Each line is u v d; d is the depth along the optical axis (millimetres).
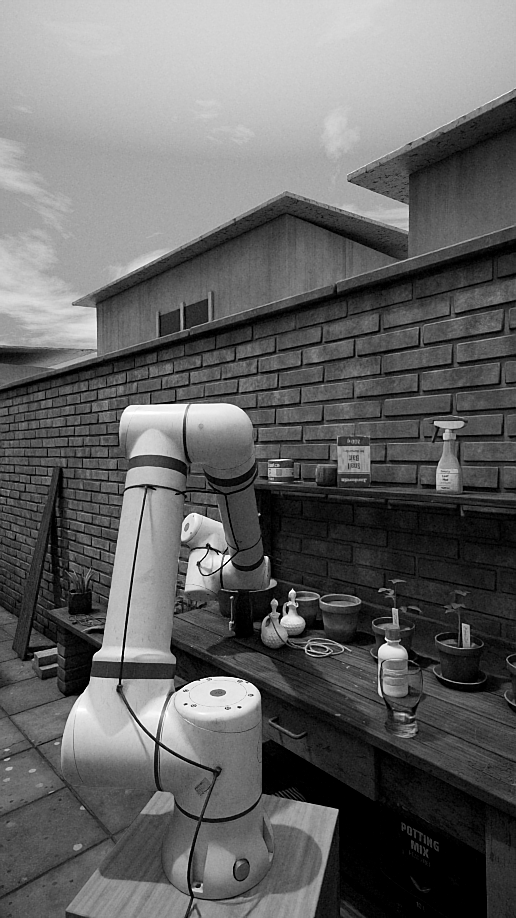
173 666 1012
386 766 1138
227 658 1507
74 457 3613
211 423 1121
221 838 884
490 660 1420
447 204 2891
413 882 1296
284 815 1056
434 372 1600
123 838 1001
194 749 889
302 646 1597
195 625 1799
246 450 1165
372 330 1764
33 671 3423
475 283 1505
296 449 2036
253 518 1357
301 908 849
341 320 1870
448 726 1139
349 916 1286
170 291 6042
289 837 998
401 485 1699
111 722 921
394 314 1704
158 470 1102
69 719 938
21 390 4360
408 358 1664
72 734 922
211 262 5458
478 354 1498
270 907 851
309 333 1974
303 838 996
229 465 1166
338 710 1207
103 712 930
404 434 1682
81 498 3523
